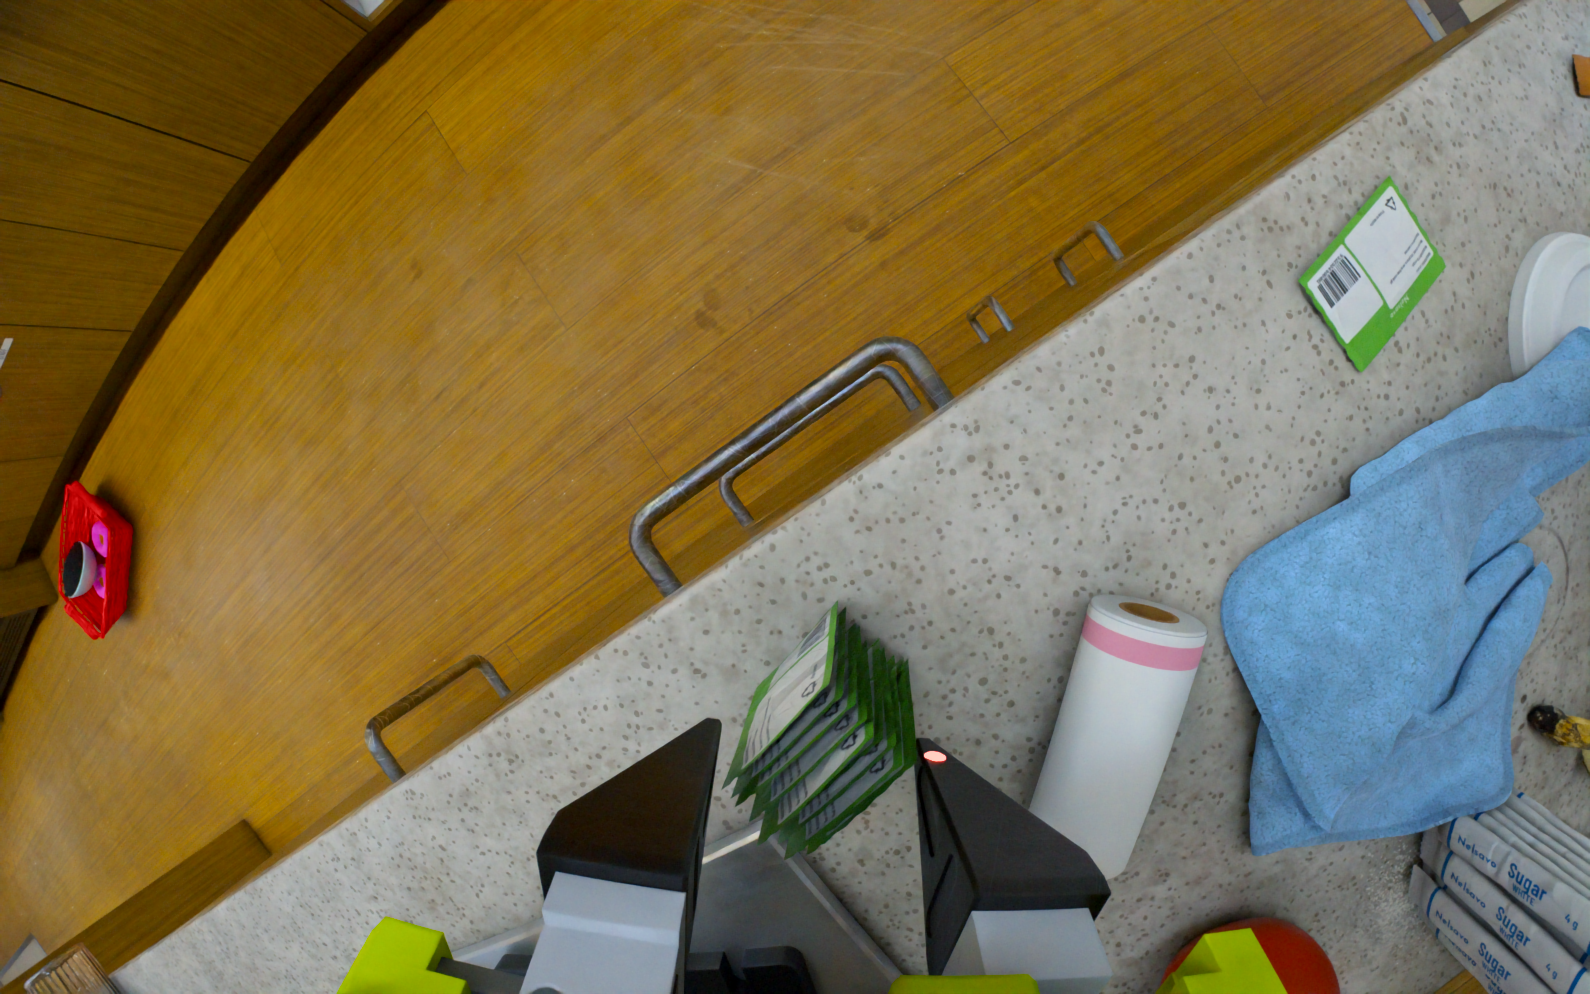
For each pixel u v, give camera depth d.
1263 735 0.178
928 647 0.194
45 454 1.120
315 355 1.169
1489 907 0.138
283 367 1.182
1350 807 0.181
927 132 1.007
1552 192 0.149
